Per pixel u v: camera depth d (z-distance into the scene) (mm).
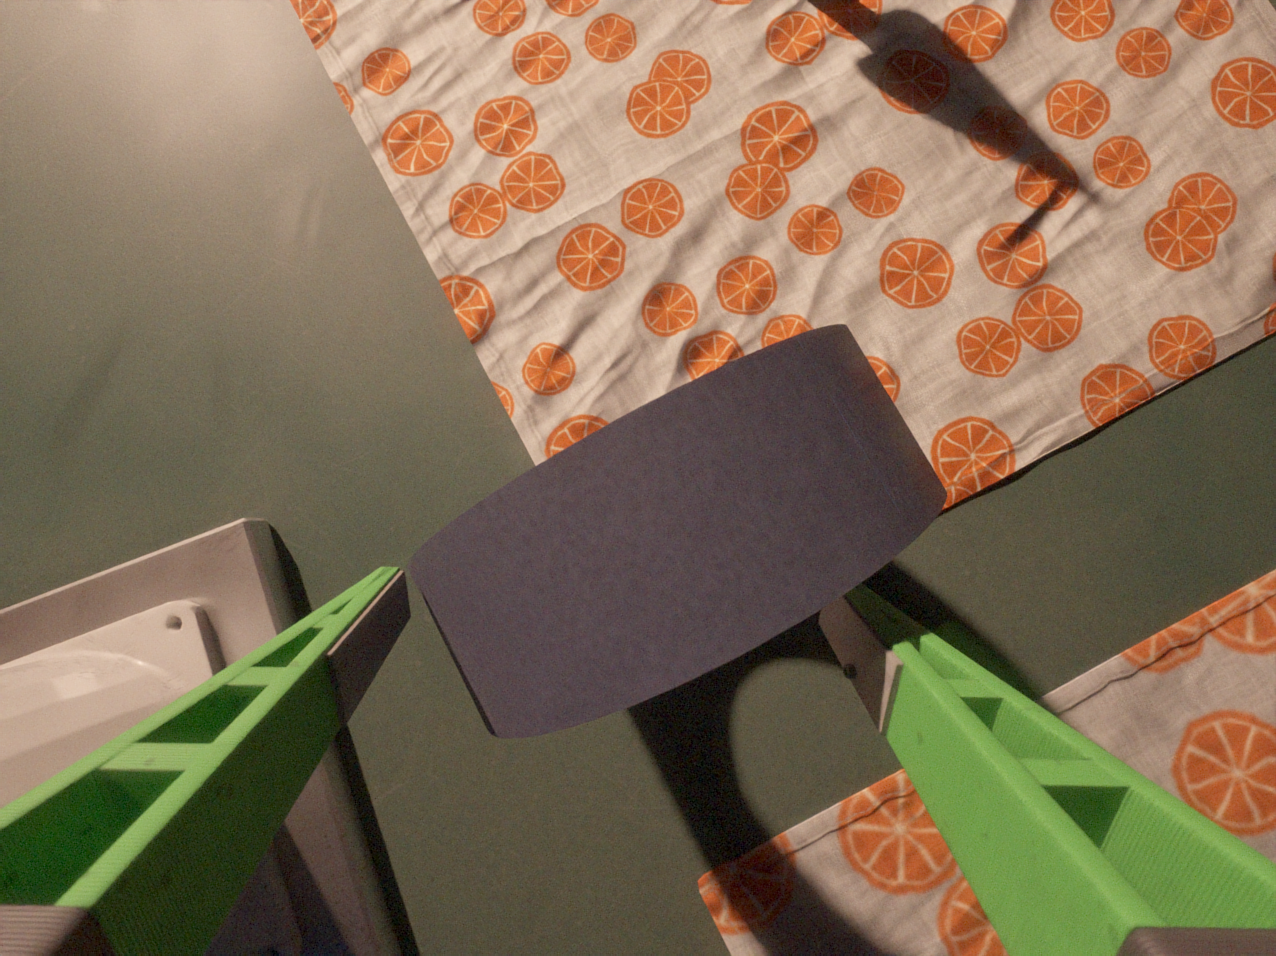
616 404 196
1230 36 197
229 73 214
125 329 208
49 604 187
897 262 196
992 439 189
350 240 207
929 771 70
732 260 199
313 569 197
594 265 201
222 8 217
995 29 201
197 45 216
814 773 184
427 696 192
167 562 187
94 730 147
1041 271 193
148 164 213
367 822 189
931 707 70
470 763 189
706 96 204
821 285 196
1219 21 198
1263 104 195
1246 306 189
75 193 213
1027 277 193
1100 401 189
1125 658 182
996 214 196
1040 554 187
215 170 211
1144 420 189
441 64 210
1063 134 197
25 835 51
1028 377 190
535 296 201
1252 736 178
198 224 210
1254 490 185
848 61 202
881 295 195
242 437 202
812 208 198
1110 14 200
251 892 172
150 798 58
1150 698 181
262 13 216
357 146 210
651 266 200
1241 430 187
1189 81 197
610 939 183
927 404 191
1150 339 190
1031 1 201
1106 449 189
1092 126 197
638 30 207
